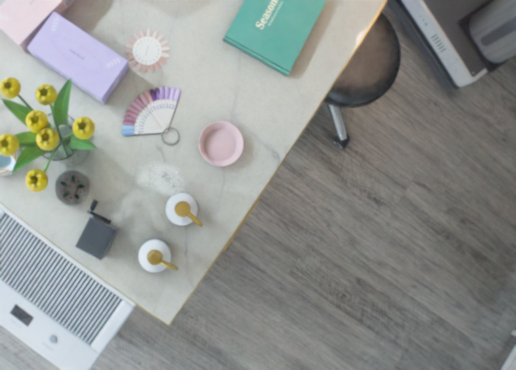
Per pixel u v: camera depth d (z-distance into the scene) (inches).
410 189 84.95
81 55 50.70
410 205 84.64
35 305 56.21
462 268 83.86
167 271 51.48
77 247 47.17
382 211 84.29
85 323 57.19
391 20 88.21
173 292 51.27
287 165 84.37
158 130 52.78
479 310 83.15
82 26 53.87
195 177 52.68
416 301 82.84
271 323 81.36
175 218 47.29
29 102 52.70
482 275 83.89
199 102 53.56
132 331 80.16
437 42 80.00
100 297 56.71
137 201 52.12
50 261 57.79
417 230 84.22
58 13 52.85
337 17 55.38
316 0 54.52
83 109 52.89
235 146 53.03
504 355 82.41
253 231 82.91
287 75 54.34
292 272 82.46
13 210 51.38
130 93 53.31
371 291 82.69
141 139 52.84
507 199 85.67
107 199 52.00
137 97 53.22
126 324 80.25
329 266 82.85
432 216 84.62
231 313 81.25
